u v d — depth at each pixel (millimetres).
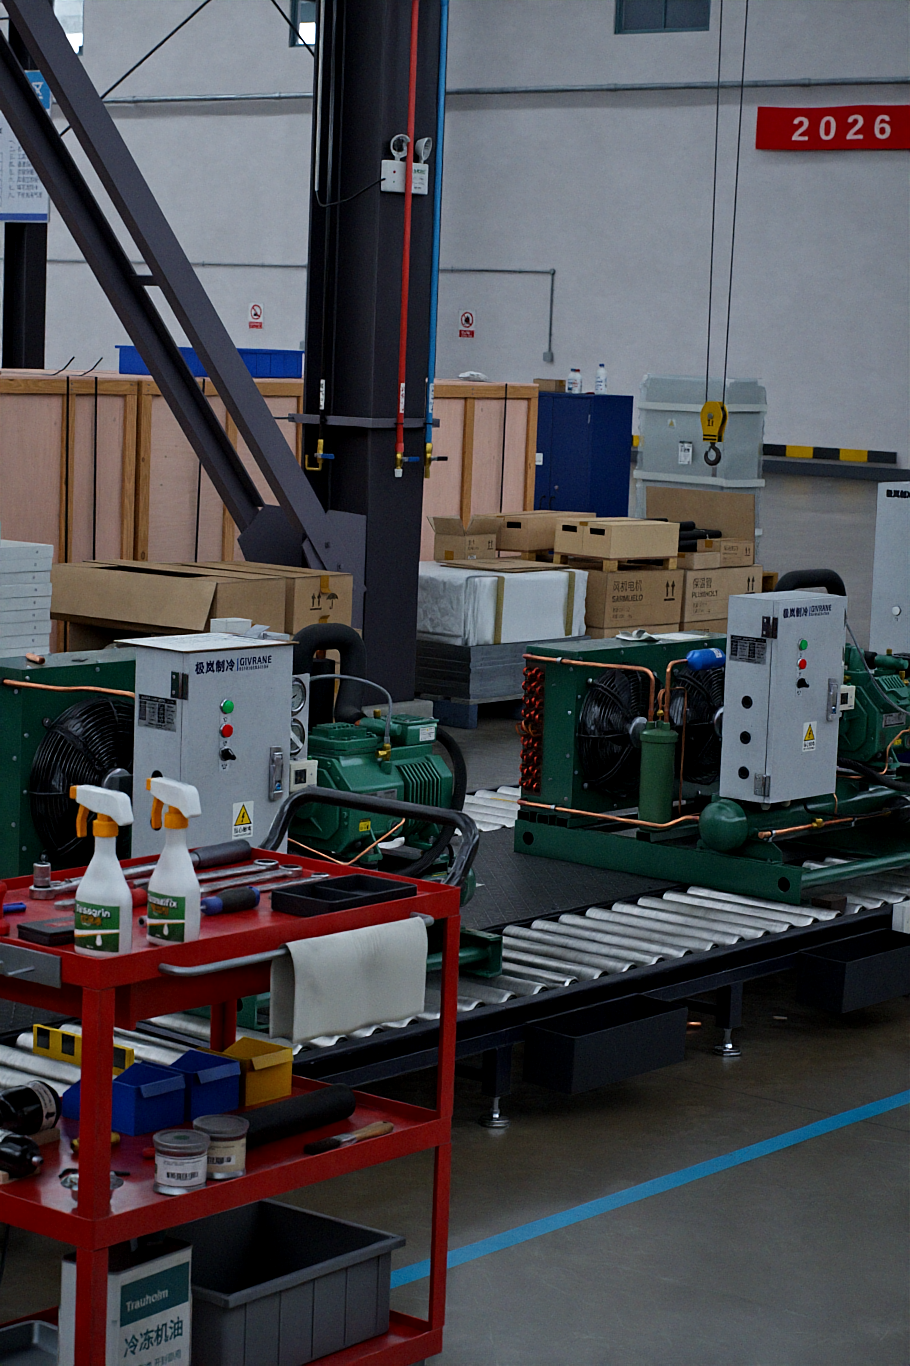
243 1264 4589
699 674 8267
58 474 12357
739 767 7529
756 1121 6378
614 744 8012
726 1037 6963
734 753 7536
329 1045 5885
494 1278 5255
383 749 6373
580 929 7040
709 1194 5821
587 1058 6251
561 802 7939
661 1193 5816
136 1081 4421
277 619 11043
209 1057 4488
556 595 12852
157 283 10945
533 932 6986
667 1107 6465
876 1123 6400
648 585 13349
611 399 17973
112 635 11429
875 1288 5282
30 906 4191
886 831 8186
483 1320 5031
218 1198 4003
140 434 12689
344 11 12040
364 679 6360
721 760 7565
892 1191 5891
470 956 6459
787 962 7106
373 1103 4493
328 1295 4327
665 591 13459
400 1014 4166
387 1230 5510
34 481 12255
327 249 11908
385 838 6384
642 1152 6102
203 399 11580
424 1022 6067
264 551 12005
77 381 12356
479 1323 5015
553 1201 5734
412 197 11945
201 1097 4392
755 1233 5579
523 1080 6302
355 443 12174
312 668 6510
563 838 7930
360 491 12176
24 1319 4406
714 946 6947
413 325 12037
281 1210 4579
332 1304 4337
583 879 7683
